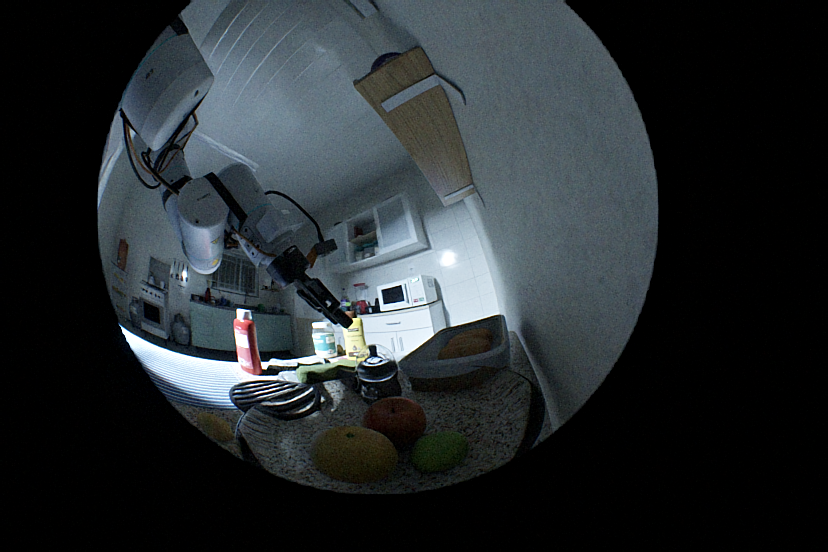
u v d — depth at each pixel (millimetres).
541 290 135
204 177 185
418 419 76
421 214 2048
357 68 1215
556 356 64
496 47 51
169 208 167
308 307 2044
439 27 85
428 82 212
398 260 2006
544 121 56
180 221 137
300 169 2186
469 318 1327
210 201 178
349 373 238
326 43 940
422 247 1821
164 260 1234
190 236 152
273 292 3161
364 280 2165
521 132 90
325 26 792
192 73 54
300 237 3367
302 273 256
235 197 229
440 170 407
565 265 75
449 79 172
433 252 1804
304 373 235
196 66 54
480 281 1412
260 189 276
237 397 88
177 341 690
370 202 2581
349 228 2268
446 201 544
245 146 1622
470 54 84
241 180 244
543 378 75
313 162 2132
